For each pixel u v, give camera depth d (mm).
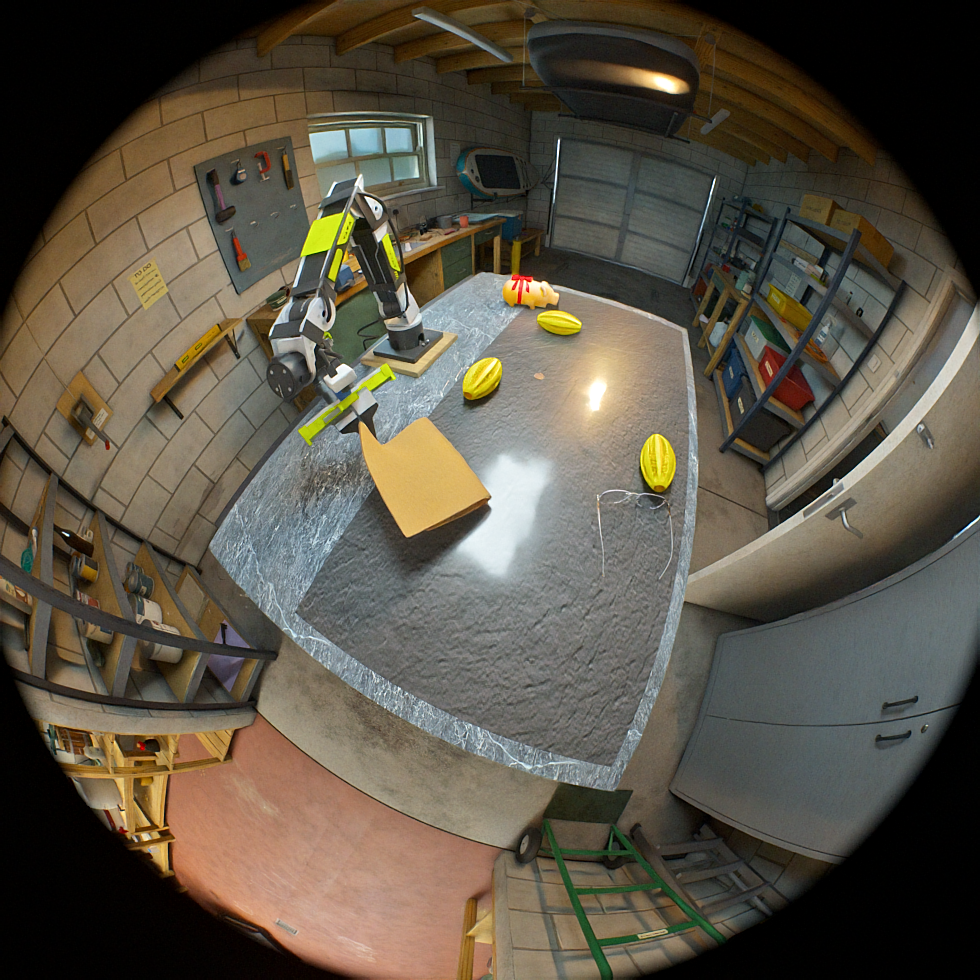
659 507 500
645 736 897
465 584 432
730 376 1836
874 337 488
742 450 1622
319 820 591
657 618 396
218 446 1270
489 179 2111
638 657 366
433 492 432
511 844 618
